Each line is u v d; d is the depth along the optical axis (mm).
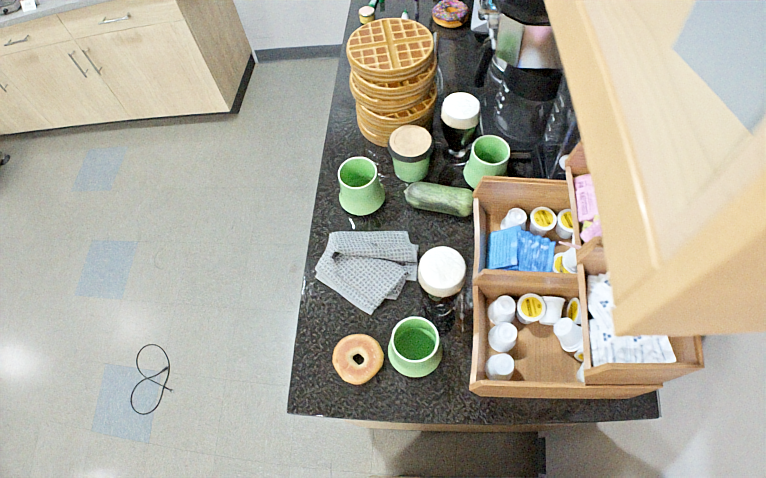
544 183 775
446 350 778
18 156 2377
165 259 1943
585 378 564
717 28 212
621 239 252
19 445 1568
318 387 763
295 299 1813
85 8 1570
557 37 372
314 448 1540
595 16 286
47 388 1686
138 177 2182
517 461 1466
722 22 207
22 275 1967
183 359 1723
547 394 681
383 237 864
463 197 856
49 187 2222
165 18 1651
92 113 2196
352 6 1252
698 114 227
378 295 812
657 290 202
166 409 1630
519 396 716
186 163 2193
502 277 713
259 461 1526
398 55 812
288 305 1803
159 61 1872
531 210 856
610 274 268
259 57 2465
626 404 704
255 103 2345
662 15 271
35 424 1611
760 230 127
